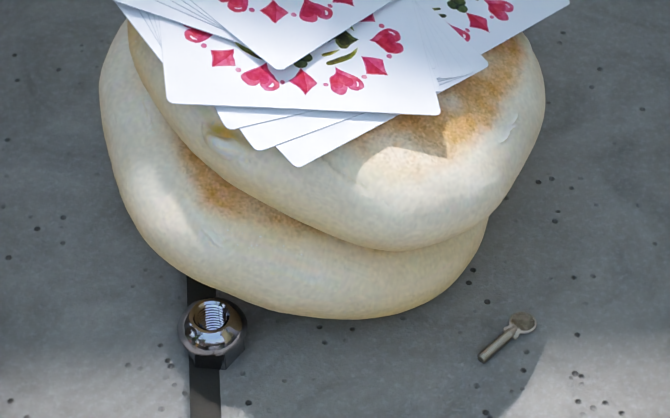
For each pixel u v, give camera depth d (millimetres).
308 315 448
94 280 486
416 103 422
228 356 458
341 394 455
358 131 412
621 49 576
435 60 438
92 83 556
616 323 477
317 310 444
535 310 480
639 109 551
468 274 491
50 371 458
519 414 451
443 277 460
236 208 437
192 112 414
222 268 435
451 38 449
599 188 521
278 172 410
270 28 423
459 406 453
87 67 562
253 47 415
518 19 470
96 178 520
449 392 456
